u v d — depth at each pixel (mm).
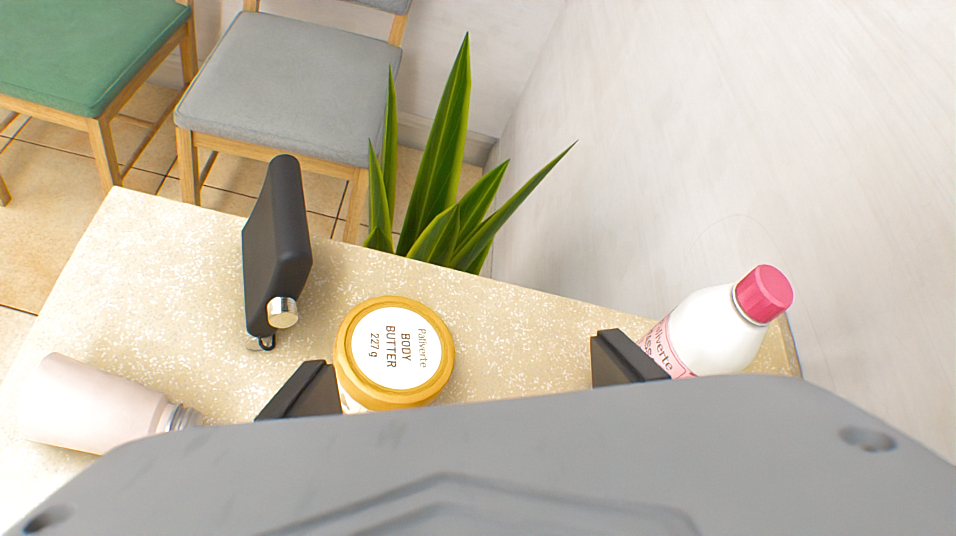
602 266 836
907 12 360
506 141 1720
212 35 1551
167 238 409
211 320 385
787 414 53
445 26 1512
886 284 345
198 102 1058
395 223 1668
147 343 359
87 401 279
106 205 406
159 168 1507
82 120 1020
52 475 289
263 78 1156
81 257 375
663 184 708
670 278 642
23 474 283
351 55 1288
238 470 53
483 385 427
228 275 410
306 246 331
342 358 338
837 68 429
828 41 444
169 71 1642
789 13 505
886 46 376
